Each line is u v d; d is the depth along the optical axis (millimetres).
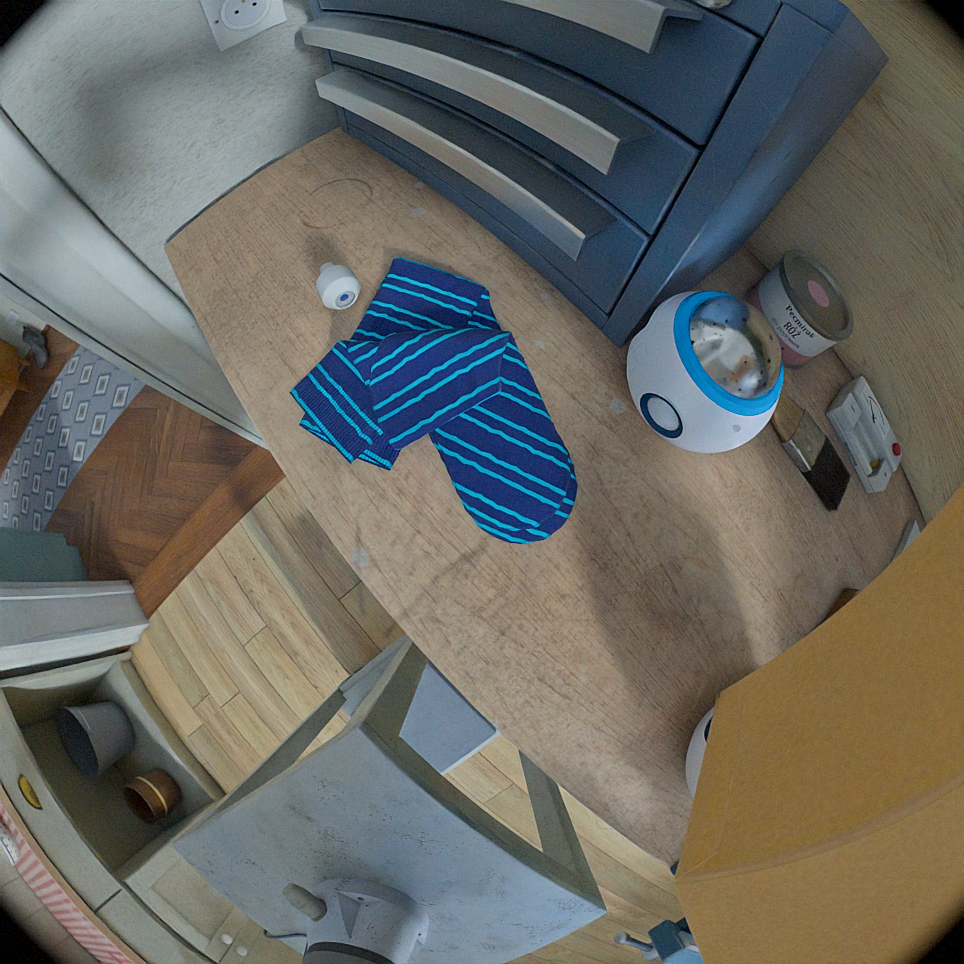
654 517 288
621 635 272
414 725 756
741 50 67
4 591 461
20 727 482
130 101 150
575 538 283
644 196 176
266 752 993
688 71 93
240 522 1127
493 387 287
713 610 277
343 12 167
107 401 1172
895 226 168
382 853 246
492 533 280
